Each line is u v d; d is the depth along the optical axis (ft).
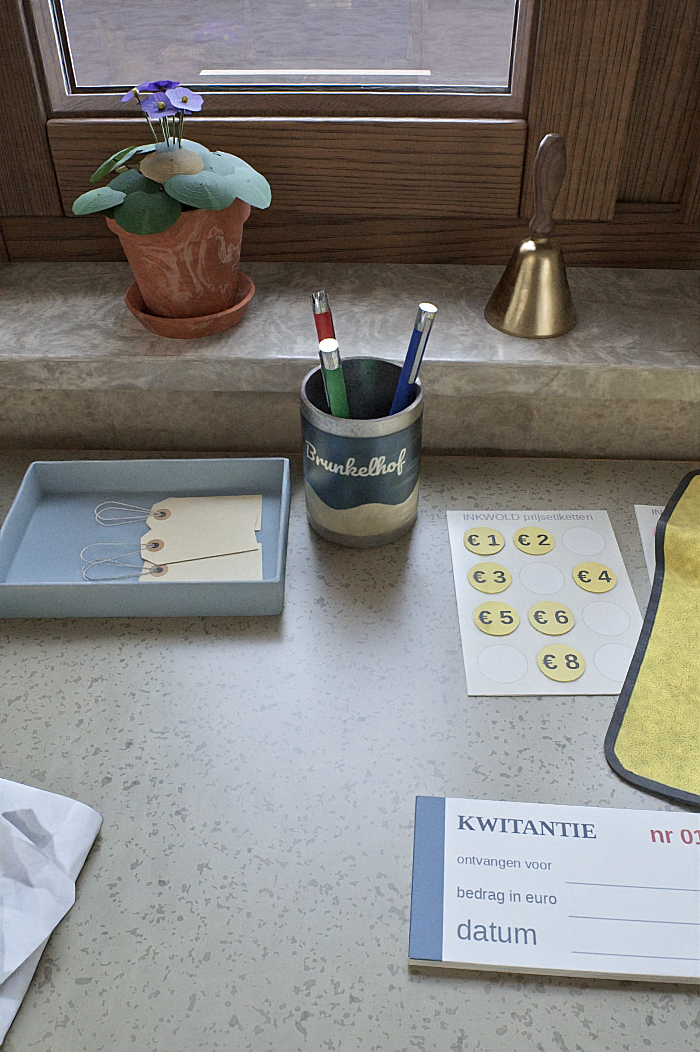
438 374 1.828
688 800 1.278
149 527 1.753
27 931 1.090
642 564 1.691
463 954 1.101
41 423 2.023
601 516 1.796
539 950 1.104
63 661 1.506
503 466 1.934
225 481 1.840
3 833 1.176
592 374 1.814
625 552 1.718
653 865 1.192
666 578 1.645
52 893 1.116
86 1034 1.044
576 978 1.097
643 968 1.084
